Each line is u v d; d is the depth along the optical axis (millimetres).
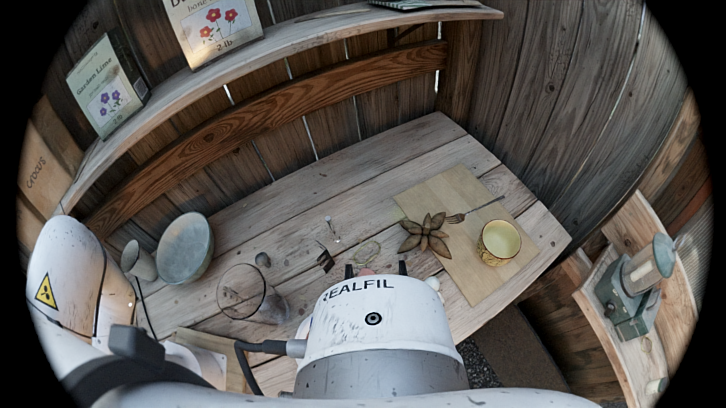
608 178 373
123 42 178
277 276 501
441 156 637
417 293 120
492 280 443
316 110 599
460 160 624
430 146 661
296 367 395
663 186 288
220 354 391
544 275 629
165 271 479
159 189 466
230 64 256
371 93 638
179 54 321
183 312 463
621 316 240
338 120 657
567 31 291
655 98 171
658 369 145
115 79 190
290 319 449
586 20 229
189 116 430
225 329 441
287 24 335
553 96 429
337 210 576
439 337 98
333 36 281
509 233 453
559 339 866
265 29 344
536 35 371
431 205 552
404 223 514
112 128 237
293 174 655
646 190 239
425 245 472
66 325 56
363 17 299
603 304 286
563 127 445
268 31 328
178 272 502
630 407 144
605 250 347
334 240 530
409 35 540
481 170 599
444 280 462
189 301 478
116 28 148
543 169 567
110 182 387
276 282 493
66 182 192
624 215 298
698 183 142
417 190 578
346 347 81
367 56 524
